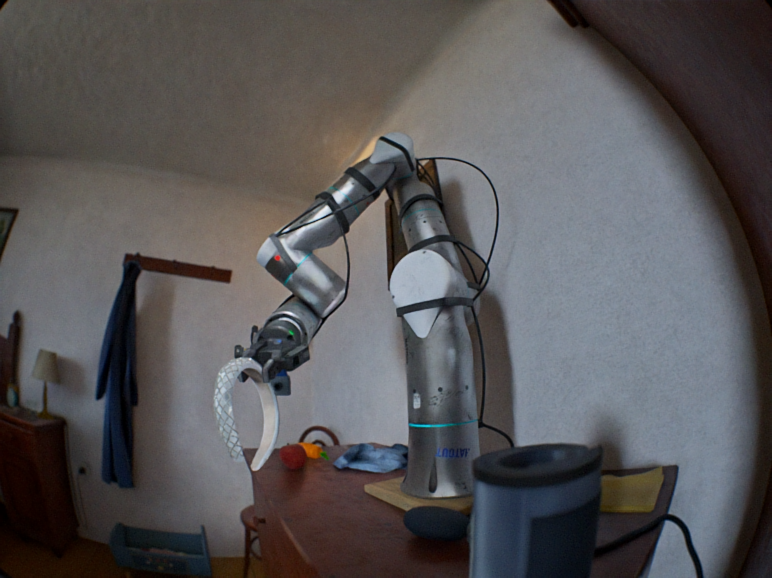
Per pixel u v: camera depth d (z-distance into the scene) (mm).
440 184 932
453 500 369
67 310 993
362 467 626
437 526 262
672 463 269
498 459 170
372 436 1073
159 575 667
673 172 324
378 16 814
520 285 629
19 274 776
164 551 772
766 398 141
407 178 733
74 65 503
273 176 1737
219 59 885
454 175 875
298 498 418
